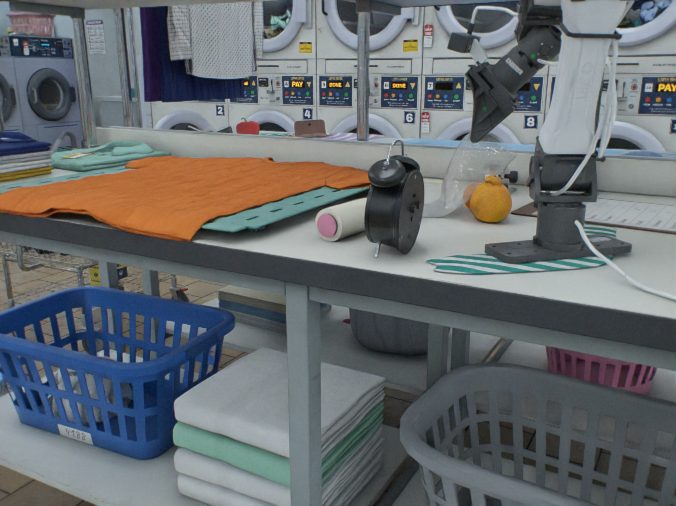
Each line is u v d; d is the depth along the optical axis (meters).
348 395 1.402
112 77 8.745
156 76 2.170
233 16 2.236
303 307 0.993
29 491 1.873
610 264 0.824
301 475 1.077
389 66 4.403
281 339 2.272
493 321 0.852
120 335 1.916
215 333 1.615
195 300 3.386
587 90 0.826
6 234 1.306
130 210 1.091
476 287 0.798
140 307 1.875
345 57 4.546
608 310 0.728
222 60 2.236
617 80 3.759
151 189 1.272
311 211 1.215
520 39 1.093
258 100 4.973
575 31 0.790
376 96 4.499
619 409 1.299
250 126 2.330
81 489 1.473
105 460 1.579
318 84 4.697
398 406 2.326
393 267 0.874
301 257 0.920
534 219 1.149
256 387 1.443
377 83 4.473
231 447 1.332
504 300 0.783
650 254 0.934
